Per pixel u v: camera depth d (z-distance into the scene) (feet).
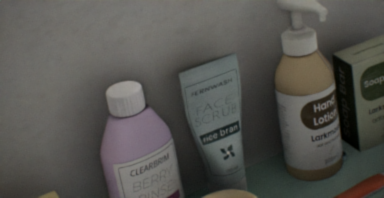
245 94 2.742
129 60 2.507
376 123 2.757
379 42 2.751
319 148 2.613
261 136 2.825
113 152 2.333
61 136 2.479
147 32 2.506
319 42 2.818
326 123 2.589
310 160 2.631
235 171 2.589
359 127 2.735
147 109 2.356
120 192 2.376
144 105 2.341
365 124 2.741
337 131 2.636
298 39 2.508
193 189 2.760
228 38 2.646
